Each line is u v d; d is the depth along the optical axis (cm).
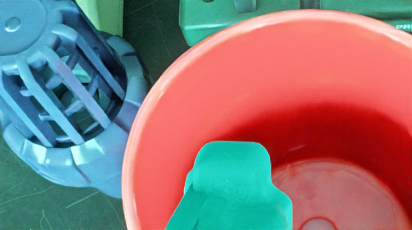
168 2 36.8
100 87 25.8
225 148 16.7
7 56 22.4
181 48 35.7
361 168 31.3
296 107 28.7
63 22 22.8
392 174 30.2
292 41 25.4
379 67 25.3
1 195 34.5
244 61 25.8
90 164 26.6
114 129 26.2
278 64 26.4
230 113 27.6
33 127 25.0
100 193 33.7
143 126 24.0
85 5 31.4
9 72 22.5
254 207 15.8
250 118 28.5
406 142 27.6
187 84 25.1
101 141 26.2
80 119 28.1
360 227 30.5
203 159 16.4
